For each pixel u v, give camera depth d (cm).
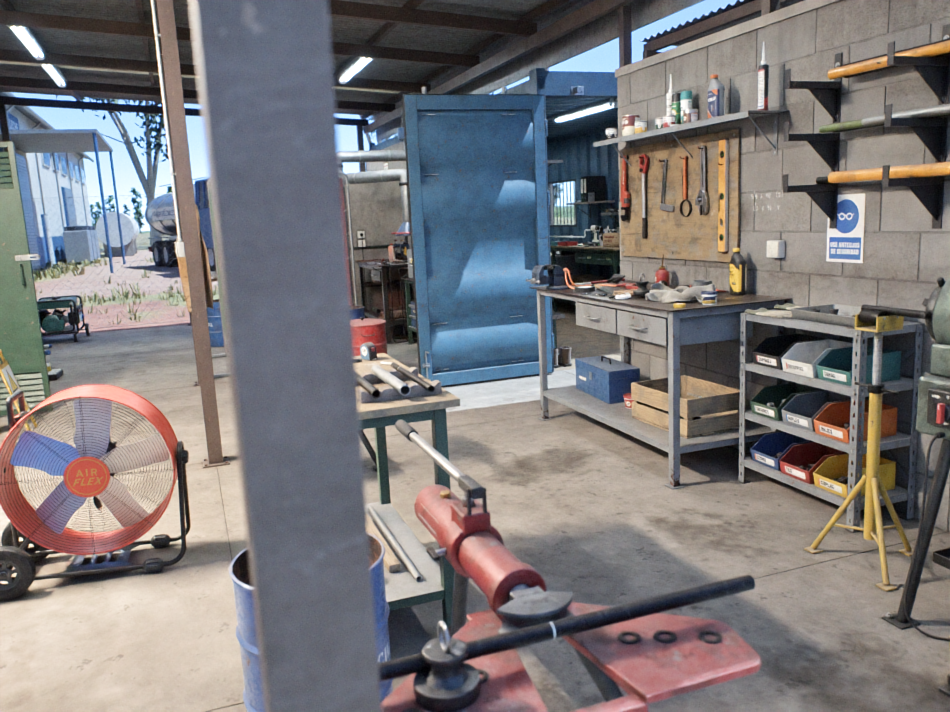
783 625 258.7
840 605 269.5
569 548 325.5
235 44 48.9
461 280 632.0
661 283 415.7
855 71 328.3
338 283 53.4
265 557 54.5
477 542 153.6
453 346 638.2
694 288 394.3
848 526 301.6
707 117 438.9
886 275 338.5
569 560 314.4
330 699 57.7
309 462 54.5
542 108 633.2
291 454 54.0
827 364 340.8
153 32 648.8
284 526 54.6
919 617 259.5
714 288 392.8
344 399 54.7
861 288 351.7
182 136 431.1
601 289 467.8
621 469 420.2
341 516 55.9
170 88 425.5
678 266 479.6
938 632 250.1
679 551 317.6
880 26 328.1
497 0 591.1
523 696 117.5
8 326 605.4
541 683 233.5
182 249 440.1
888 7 323.5
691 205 456.8
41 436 317.5
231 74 49.1
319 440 54.5
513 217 640.5
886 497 296.2
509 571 138.6
